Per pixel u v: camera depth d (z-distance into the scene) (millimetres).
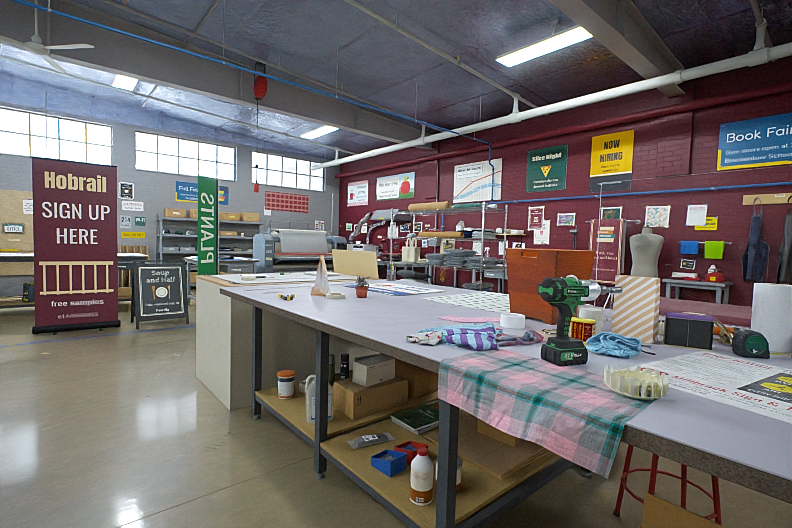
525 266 1852
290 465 2205
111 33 5281
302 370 3243
